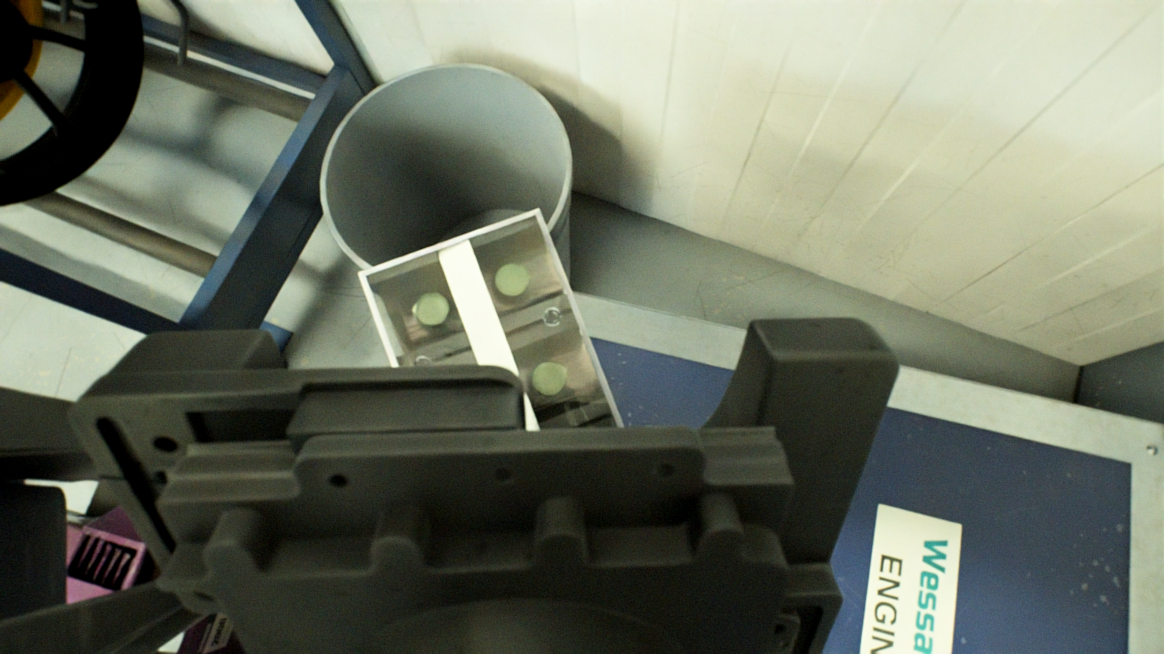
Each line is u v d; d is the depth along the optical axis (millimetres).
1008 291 899
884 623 375
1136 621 368
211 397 83
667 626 88
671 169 952
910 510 393
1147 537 381
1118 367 928
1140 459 393
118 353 1102
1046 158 647
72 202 945
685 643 90
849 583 383
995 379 1013
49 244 1171
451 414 82
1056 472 395
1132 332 870
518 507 81
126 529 601
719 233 1082
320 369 87
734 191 938
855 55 620
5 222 1189
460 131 927
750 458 83
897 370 94
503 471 79
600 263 1104
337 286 1117
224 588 79
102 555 586
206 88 1007
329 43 935
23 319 1130
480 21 802
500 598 82
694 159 903
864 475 400
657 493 80
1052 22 512
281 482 80
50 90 1272
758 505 82
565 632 80
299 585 79
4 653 133
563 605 83
